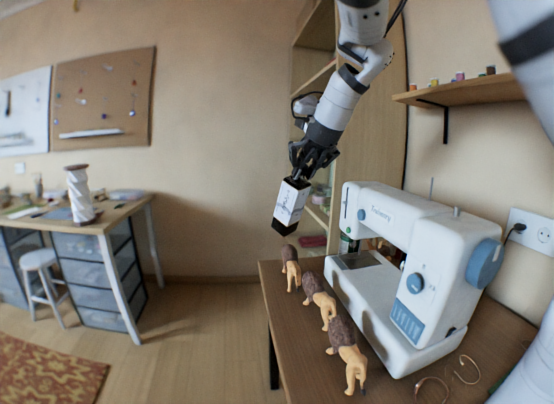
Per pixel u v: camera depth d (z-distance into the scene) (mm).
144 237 1490
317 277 484
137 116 1314
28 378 395
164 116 1378
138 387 662
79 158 1269
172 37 1275
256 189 1606
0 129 967
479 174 520
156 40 1252
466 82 388
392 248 741
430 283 255
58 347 671
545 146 308
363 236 523
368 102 779
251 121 1512
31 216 726
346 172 810
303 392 264
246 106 1486
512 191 409
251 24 1373
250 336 1156
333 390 265
